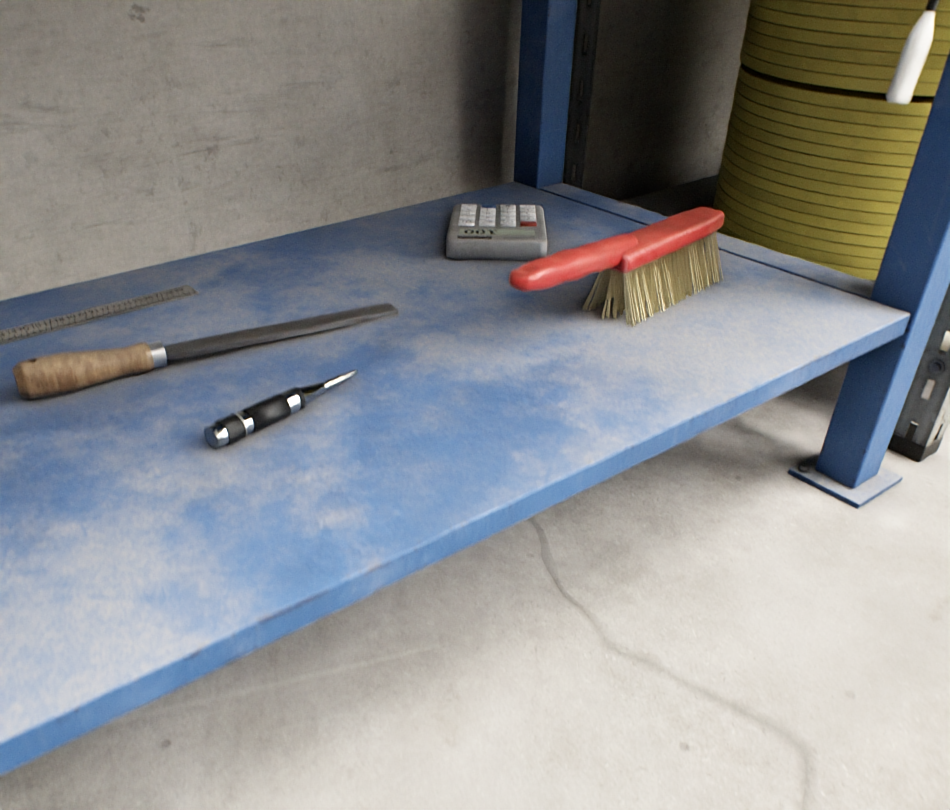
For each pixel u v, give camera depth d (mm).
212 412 601
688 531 798
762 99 969
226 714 626
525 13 947
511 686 646
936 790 570
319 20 871
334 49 895
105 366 622
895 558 764
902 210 704
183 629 426
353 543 481
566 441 567
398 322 722
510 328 710
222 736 610
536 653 673
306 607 448
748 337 693
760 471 878
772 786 573
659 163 1284
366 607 717
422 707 630
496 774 582
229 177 894
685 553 772
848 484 841
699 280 766
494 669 660
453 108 1018
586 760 591
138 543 482
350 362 662
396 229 915
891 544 780
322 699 637
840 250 964
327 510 506
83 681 399
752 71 1004
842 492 836
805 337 692
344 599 463
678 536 792
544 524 808
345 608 716
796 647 677
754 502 834
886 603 717
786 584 737
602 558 767
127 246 865
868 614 706
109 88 785
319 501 514
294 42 866
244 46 839
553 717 622
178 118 834
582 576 747
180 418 594
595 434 573
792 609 712
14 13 714
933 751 595
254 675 657
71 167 798
